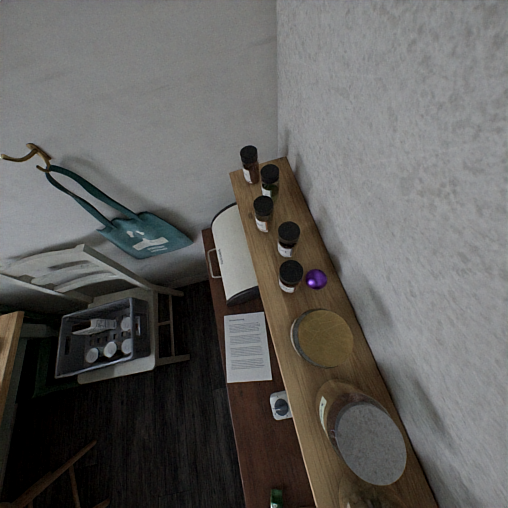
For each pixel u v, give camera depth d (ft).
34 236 2.650
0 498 4.383
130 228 2.754
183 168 2.216
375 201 0.849
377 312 1.087
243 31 1.352
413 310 0.803
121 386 4.858
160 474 4.120
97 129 1.685
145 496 4.026
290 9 1.114
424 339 0.787
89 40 1.237
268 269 1.596
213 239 3.079
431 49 0.487
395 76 0.600
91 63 1.329
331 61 0.882
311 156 1.390
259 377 2.306
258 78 1.613
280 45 1.391
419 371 0.872
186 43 1.343
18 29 1.142
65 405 4.889
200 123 1.826
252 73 1.574
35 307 4.783
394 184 0.720
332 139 1.054
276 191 1.739
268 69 1.573
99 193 2.133
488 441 0.630
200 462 4.094
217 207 2.947
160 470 4.144
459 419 0.722
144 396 4.701
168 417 4.471
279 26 1.320
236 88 1.641
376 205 0.850
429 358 0.788
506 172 0.414
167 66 1.426
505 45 0.367
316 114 1.152
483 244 0.492
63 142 1.717
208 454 4.123
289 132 1.714
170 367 4.850
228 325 2.571
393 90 0.620
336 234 1.336
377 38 0.625
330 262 1.543
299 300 1.473
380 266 0.943
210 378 4.632
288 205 1.787
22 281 3.052
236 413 2.216
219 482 3.936
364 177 0.878
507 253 0.450
